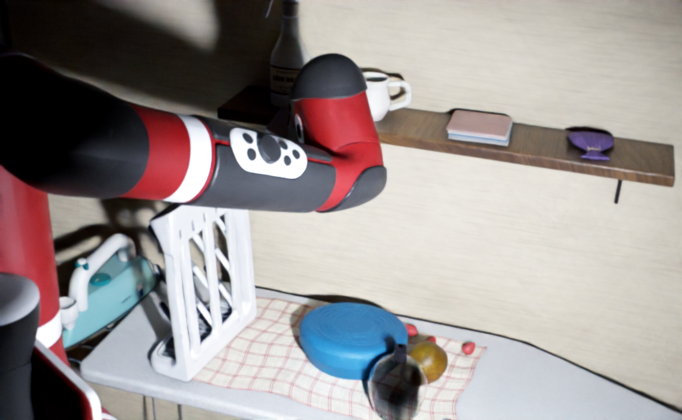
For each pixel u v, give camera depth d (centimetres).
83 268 170.4
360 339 161.3
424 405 156.5
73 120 76.3
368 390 159.5
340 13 166.0
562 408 157.4
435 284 185.4
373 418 152.7
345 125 108.7
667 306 172.2
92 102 78.1
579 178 166.2
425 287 186.4
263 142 92.2
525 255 176.4
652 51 152.5
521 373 166.1
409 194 178.1
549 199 169.8
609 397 160.7
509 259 177.8
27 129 75.6
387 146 174.9
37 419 81.0
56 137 75.6
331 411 153.9
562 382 164.1
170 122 84.6
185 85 182.3
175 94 184.0
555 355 184.3
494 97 164.3
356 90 110.6
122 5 178.6
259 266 196.7
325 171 99.8
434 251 182.1
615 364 181.1
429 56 164.5
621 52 154.1
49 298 99.4
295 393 157.8
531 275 177.9
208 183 88.1
